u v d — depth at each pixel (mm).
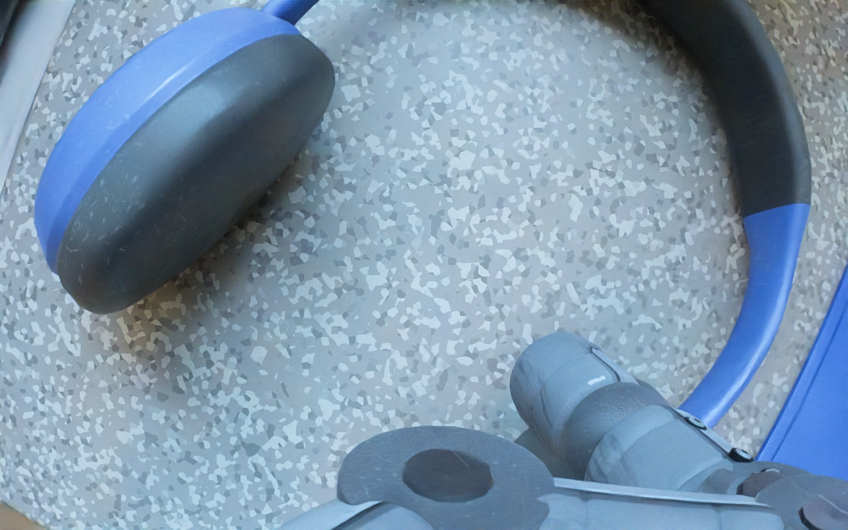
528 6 199
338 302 194
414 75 197
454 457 55
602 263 198
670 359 199
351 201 195
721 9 171
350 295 194
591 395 98
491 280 196
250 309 193
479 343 196
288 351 193
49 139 191
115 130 119
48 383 189
